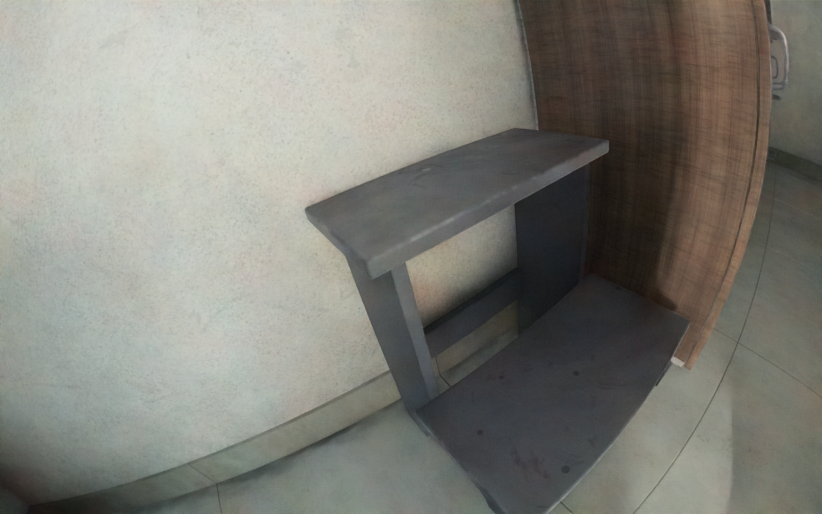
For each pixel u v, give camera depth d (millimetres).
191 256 386
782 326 428
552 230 518
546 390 362
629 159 422
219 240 399
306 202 440
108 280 332
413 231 274
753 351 438
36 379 284
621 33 326
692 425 398
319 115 403
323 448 601
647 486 350
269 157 393
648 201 420
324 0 339
